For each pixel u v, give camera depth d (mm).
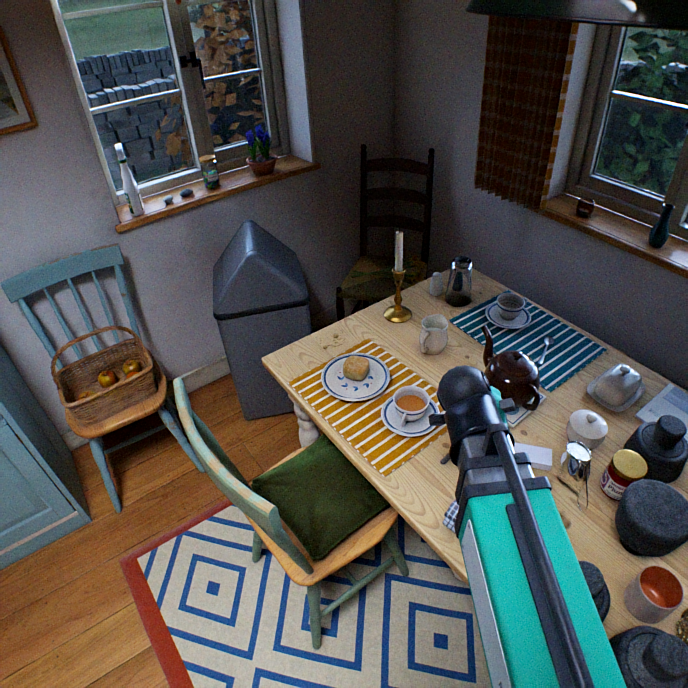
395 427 1130
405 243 2636
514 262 2040
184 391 1064
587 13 337
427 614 1477
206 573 1615
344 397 1212
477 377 629
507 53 1502
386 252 2724
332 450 1387
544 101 1476
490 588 405
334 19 1809
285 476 1314
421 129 2151
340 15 1814
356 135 2183
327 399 1230
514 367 1097
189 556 1666
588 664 344
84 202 1610
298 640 1430
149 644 1426
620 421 1120
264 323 1857
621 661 653
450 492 1001
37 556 1667
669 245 1527
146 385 1739
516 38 1446
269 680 1337
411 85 2073
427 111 2068
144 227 1801
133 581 1591
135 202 1730
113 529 1760
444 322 1327
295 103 2026
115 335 1813
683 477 980
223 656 1394
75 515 1718
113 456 2044
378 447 1103
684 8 308
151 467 1994
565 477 957
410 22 1907
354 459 1085
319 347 1396
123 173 1681
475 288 1601
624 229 1625
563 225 1751
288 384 1283
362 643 1416
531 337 1385
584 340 1363
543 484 479
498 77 1582
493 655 395
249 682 1333
